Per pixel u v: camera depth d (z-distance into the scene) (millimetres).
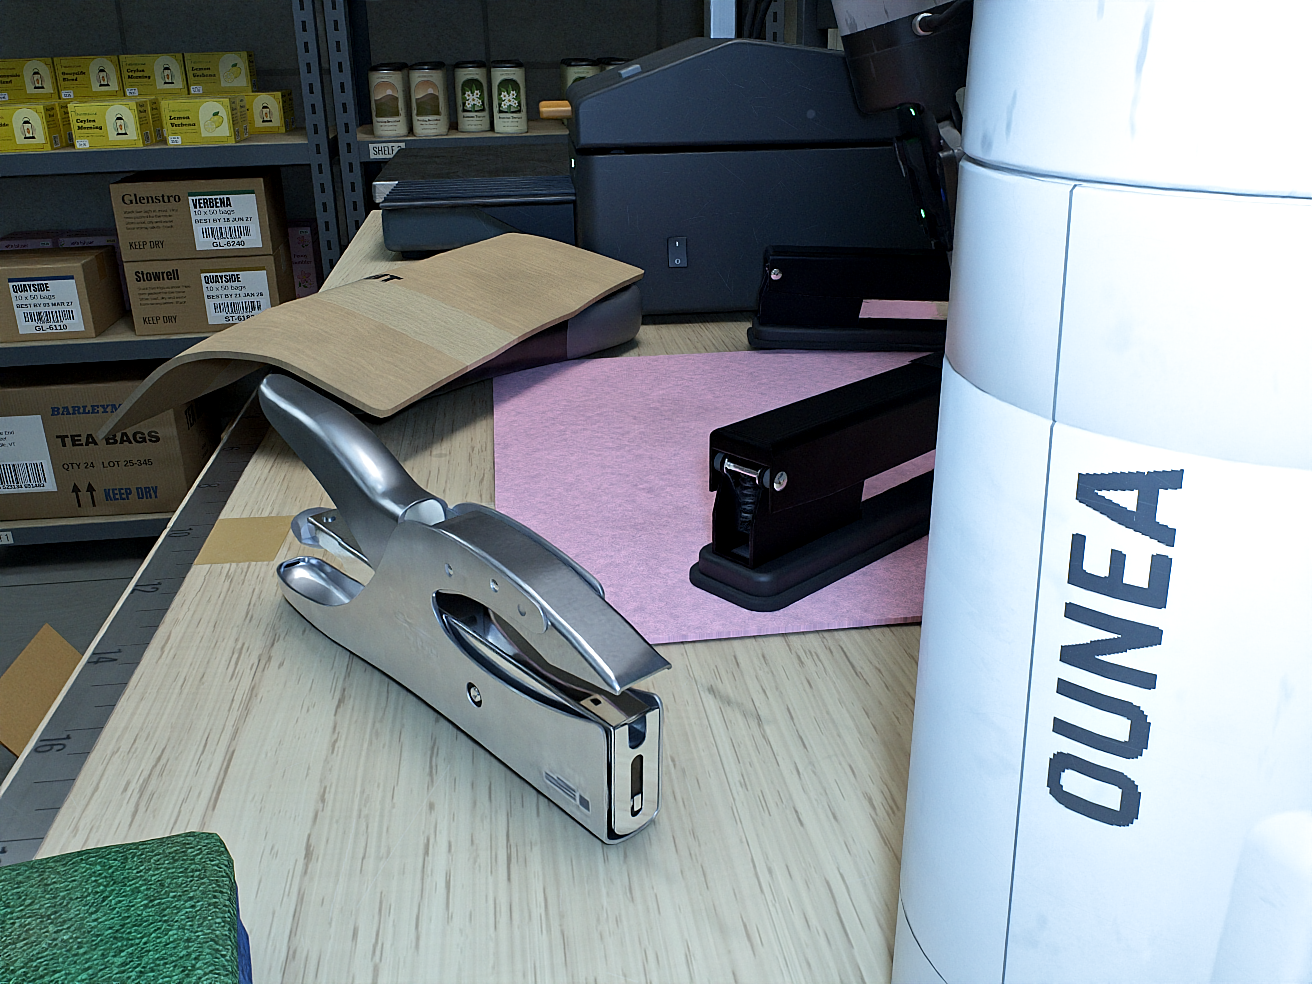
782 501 386
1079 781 158
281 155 2240
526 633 283
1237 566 136
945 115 631
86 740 330
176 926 217
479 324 609
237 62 2405
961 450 168
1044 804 163
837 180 760
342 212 2737
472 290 642
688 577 416
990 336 156
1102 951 163
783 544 402
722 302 784
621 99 728
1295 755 142
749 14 987
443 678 322
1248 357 128
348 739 330
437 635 318
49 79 2367
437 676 325
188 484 2501
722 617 387
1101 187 136
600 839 287
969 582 169
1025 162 143
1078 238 138
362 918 262
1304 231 121
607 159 741
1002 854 172
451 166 1090
